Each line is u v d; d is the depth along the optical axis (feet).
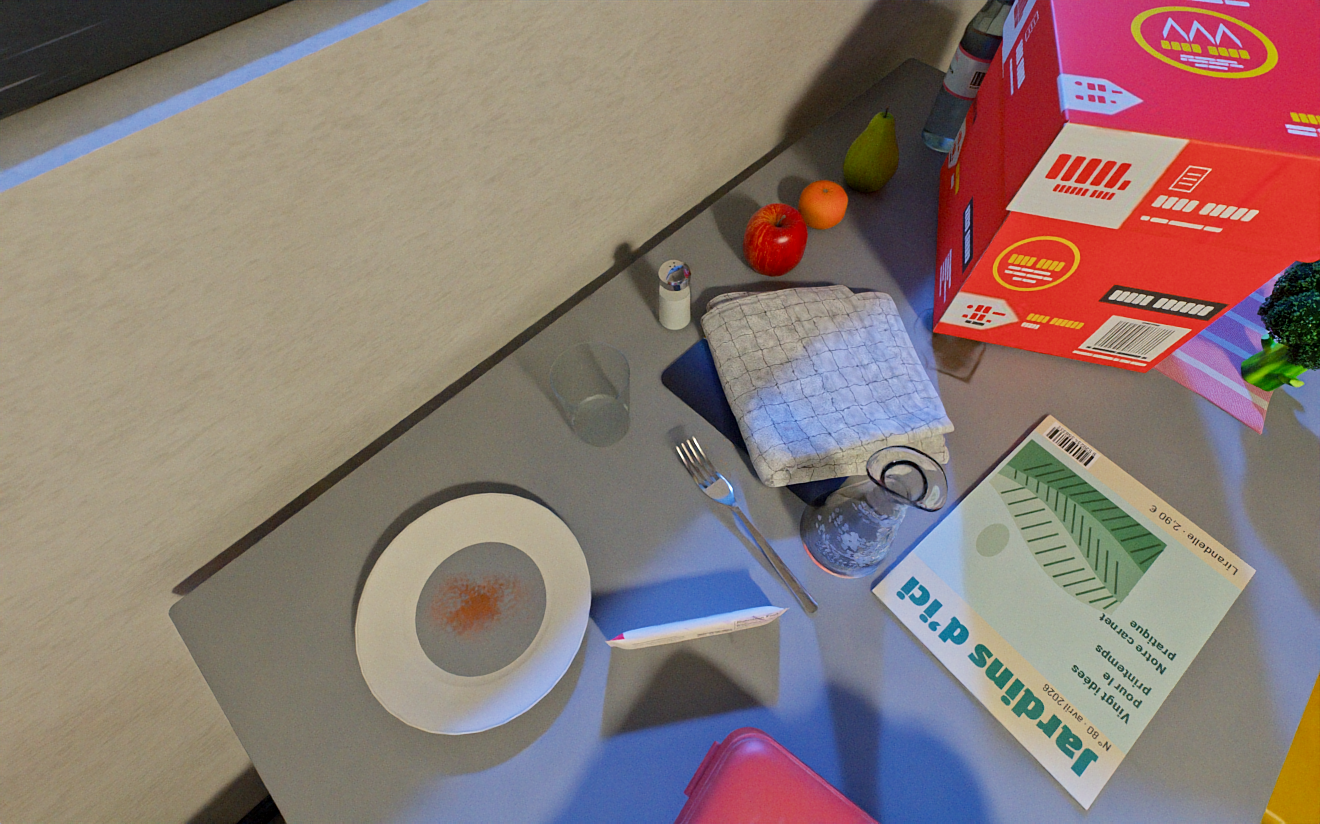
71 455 1.268
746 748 1.242
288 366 1.527
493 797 1.398
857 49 2.684
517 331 2.152
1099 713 1.468
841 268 2.229
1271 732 1.456
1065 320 1.849
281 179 1.225
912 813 1.378
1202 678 1.518
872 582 1.644
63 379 1.164
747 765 1.221
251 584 1.650
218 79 1.081
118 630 1.669
